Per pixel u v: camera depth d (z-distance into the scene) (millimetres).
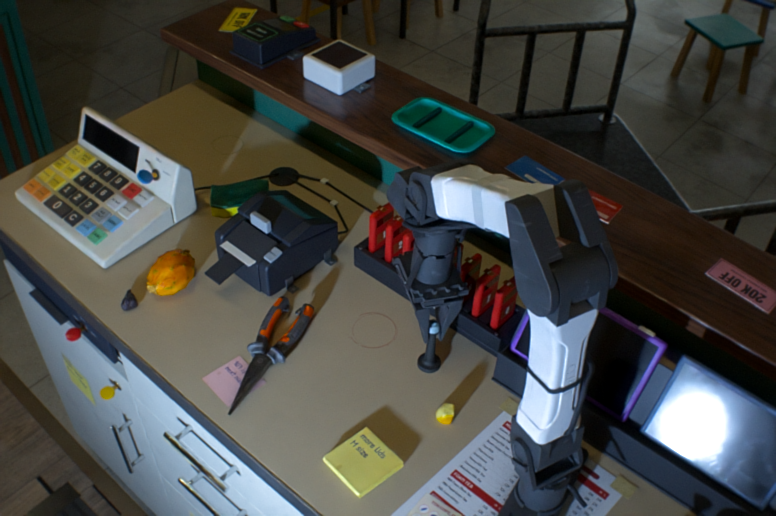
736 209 1886
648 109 3474
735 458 1005
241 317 1296
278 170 1570
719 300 1118
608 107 2818
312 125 1619
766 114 3497
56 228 1418
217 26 1670
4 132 2543
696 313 1099
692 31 3516
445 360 1242
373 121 1418
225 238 1331
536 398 940
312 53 1491
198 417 1172
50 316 1588
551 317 837
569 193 830
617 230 1222
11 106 2518
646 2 4290
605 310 1094
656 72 3719
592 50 3846
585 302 864
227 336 1266
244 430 1139
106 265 1357
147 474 1730
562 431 957
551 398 914
